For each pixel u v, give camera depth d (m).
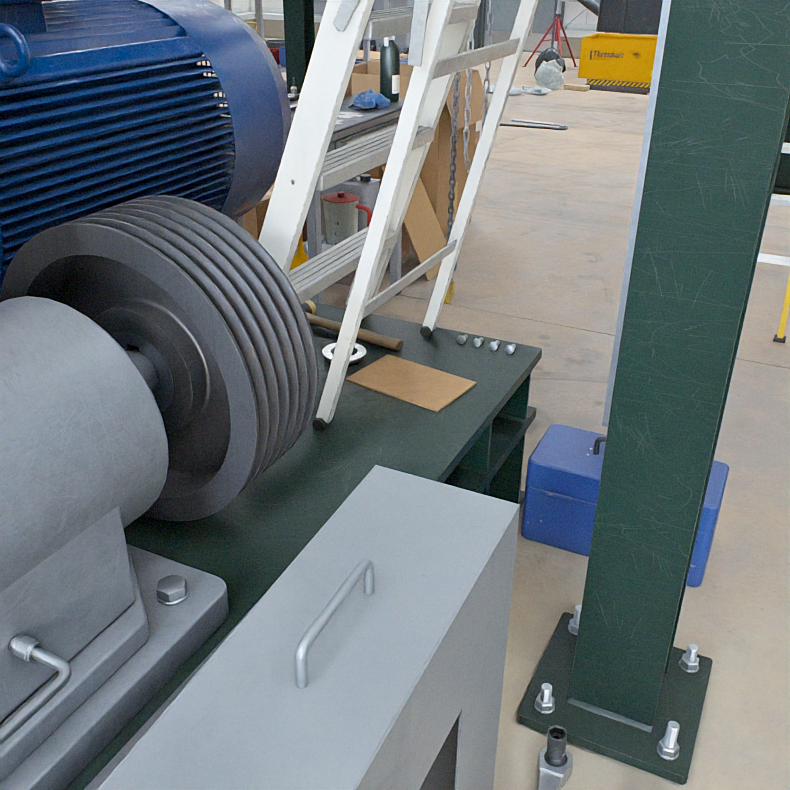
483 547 1.007
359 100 2.947
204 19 2.170
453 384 1.831
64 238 1.149
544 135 6.266
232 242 1.191
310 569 0.979
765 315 3.298
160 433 1.065
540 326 3.179
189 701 0.824
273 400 1.178
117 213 1.193
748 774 1.481
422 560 0.990
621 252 3.943
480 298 3.419
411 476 1.129
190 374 1.205
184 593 1.160
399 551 1.003
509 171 5.287
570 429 2.076
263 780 0.751
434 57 1.296
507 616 1.151
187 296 1.097
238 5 11.846
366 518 1.056
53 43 1.760
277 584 0.959
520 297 3.434
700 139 1.079
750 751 1.523
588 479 1.902
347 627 0.903
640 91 7.961
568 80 8.708
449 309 3.314
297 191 1.459
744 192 1.082
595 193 4.853
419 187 3.689
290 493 1.475
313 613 0.921
